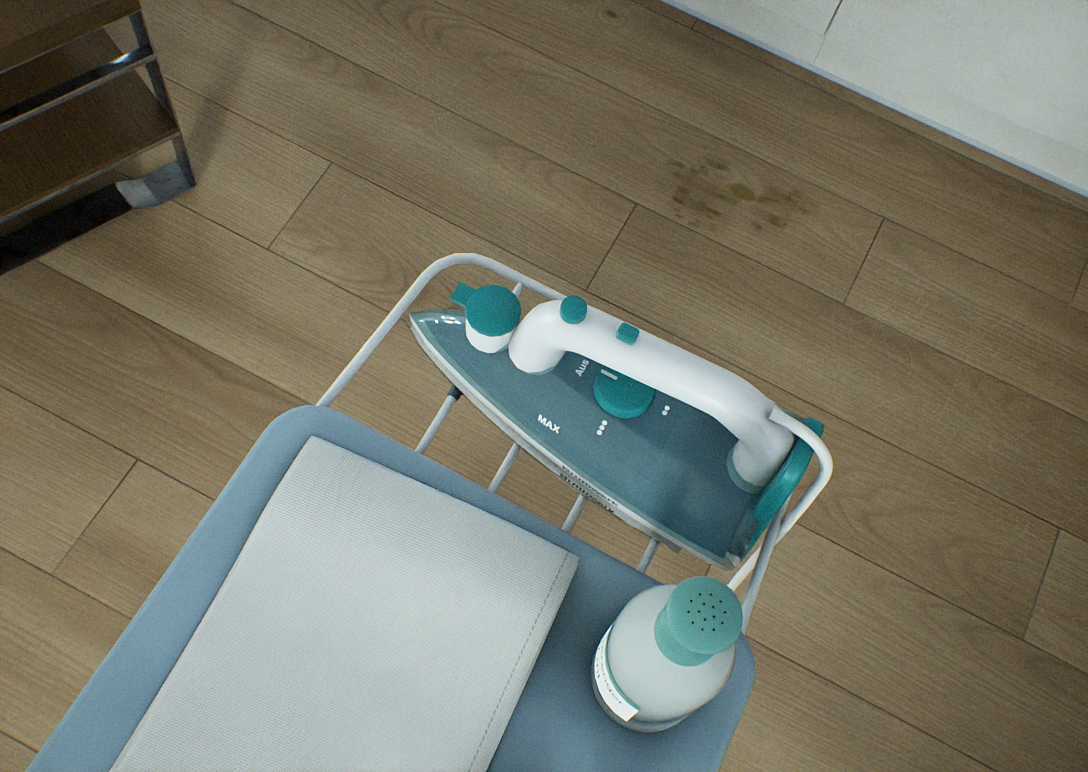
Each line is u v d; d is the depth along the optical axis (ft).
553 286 6.097
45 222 5.851
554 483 5.650
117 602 5.221
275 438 2.504
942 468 5.885
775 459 2.243
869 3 6.003
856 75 6.729
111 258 5.913
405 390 5.774
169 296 5.858
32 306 5.764
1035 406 6.082
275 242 6.042
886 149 6.673
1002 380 6.126
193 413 5.618
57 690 5.049
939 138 6.740
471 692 2.305
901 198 6.543
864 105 6.787
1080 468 5.960
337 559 2.366
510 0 6.851
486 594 2.335
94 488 5.422
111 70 5.112
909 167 6.636
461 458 5.656
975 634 5.547
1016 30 5.728
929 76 6.207
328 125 6.370
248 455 2.489
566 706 2.333
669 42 6.840
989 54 5.916
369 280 6.005
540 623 2.320
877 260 6.358
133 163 6.151
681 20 6.916
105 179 6.095
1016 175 6.683
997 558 5.717
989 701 5.423
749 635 5.436
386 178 6.268
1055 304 6.351
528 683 2.344
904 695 5.394
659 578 5.507
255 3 6.656
